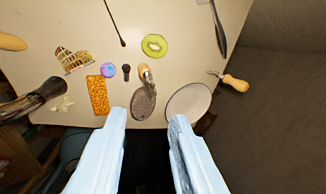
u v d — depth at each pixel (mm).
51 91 159
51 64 179
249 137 844
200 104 354
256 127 804
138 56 237
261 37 617
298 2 308
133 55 232
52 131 774
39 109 209
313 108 528
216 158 1127
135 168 2038
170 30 230
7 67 158
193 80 323
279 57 693
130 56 231
